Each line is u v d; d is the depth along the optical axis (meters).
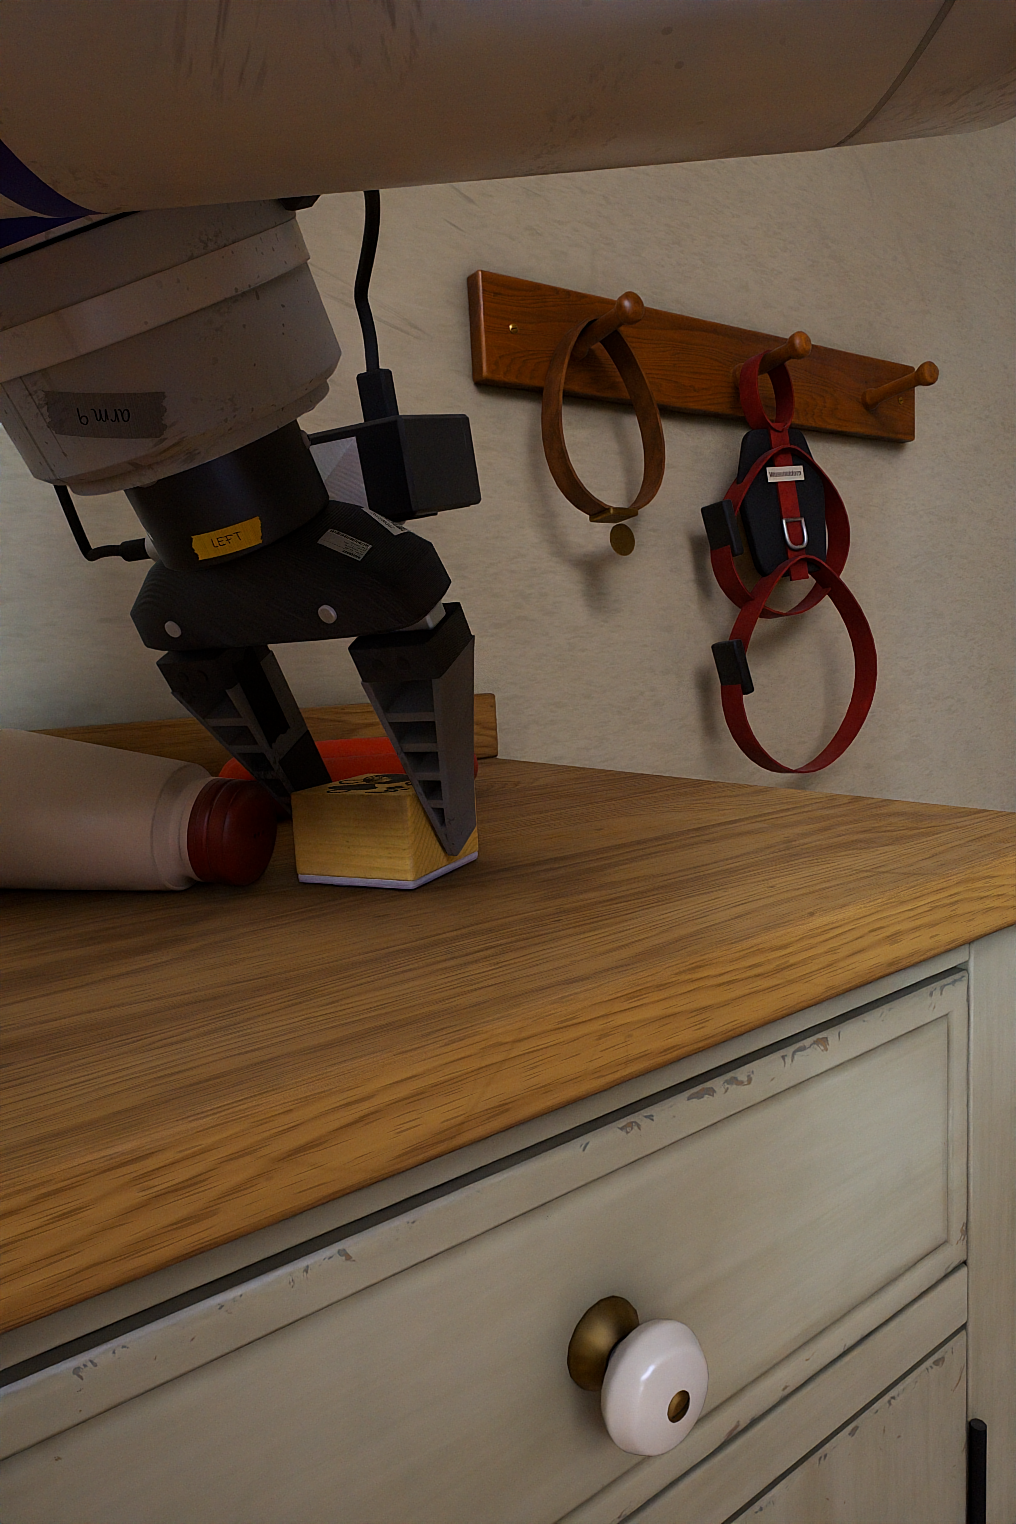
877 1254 0.344
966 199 1.118
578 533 0.816
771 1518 0.317
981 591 1.194
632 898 0.307
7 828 0.334
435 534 0.734
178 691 0.339
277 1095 0.183
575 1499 0.264
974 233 1.133
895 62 0.106
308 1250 0.215
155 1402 0.194
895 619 1.092
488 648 0.770
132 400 0.229
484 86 0.107
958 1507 0.391
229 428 0.240
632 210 0.827
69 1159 0.163
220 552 0.271
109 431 0.233
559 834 0.419
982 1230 0.389
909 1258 0.357
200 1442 0.200
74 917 0.320
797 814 0.436
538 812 0.479
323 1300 0.215
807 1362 0.323
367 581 0.270
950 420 1.129
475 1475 0.243
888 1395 0.357
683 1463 0.290
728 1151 0.292
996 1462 0.410
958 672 1.176
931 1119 0.359
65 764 0.340
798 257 0.955
